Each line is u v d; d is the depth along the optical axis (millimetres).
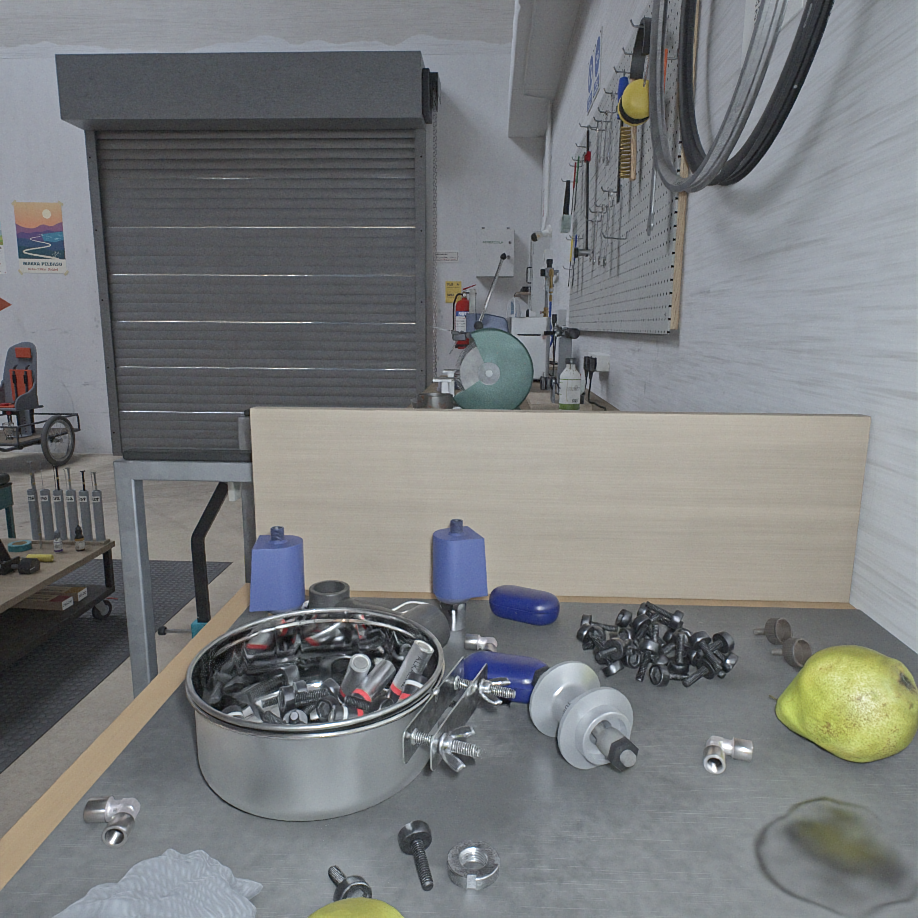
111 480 5002
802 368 837
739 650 600
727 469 695
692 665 567
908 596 619
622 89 1736
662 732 478
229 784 385
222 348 5762
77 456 5892
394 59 4976
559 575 724
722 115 1146
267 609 591
